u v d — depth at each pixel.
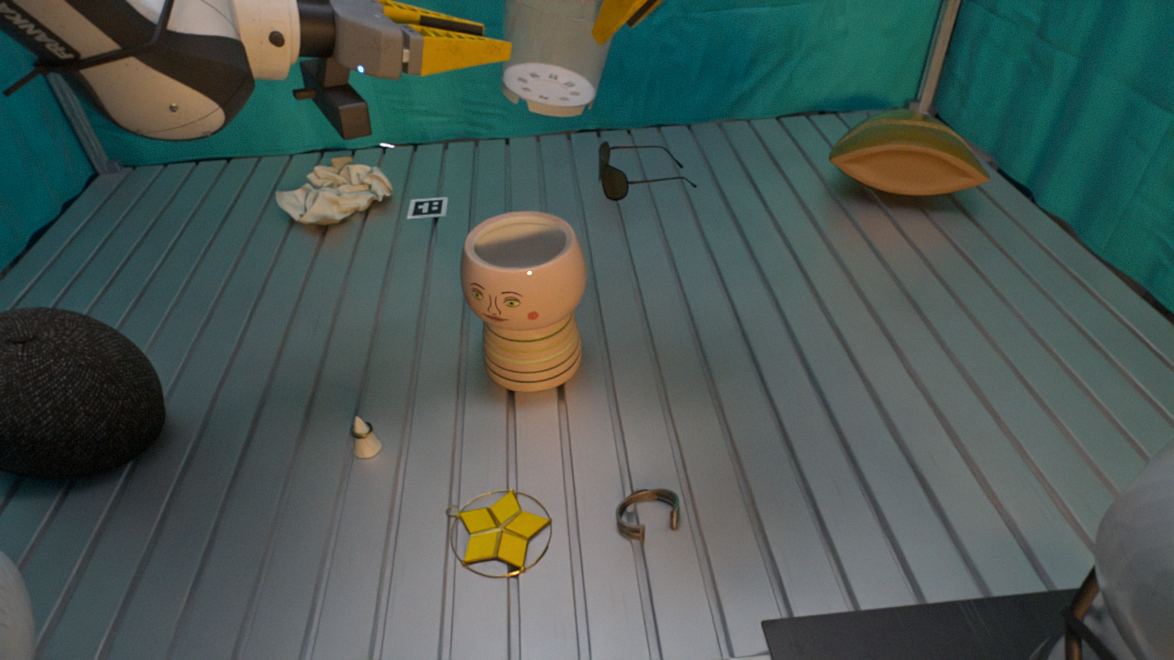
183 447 0.760
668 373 0.817
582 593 0.624
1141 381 0.776
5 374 0.668
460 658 0.572
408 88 1.254
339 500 0.713
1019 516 0.652
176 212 1.156
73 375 0.687
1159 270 0.877
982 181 1.008
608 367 0.846
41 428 0.673
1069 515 0.656
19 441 0.676
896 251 0.985
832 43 1.273
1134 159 0.888
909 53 1.290
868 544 0.636
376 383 0.825
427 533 0.664
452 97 1.279
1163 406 0.747
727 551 0.637
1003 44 1.123
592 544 0.648
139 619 0.610
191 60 0.413
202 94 0.431
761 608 0.594
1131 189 0.896
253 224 1.118
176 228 1.117
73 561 0.657
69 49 0.373
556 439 0.747
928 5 1.240
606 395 0.794
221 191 1.206
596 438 0.746
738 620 0.587
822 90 1.330
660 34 1.233
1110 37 0.908
